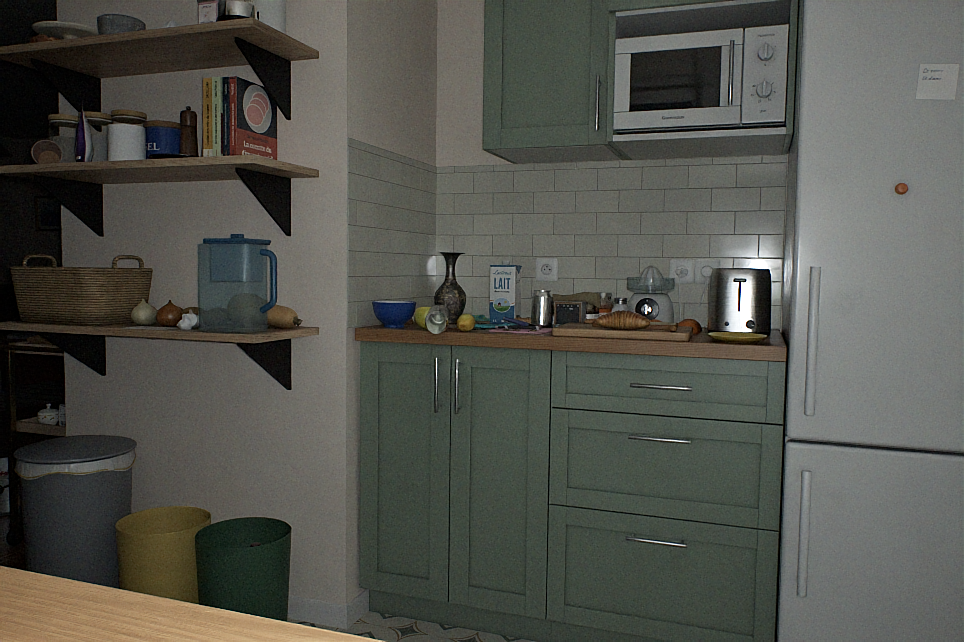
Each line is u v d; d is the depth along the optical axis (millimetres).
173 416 2458
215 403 2399
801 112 1770
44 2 4171
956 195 1673
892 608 1763
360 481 2308
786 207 2362
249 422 2360
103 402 2553
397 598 2362
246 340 1975
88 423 2581
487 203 2737
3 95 6502
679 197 2512
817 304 1726
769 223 2423
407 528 2273
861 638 1789
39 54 2202
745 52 2056
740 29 2057
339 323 2233
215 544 2216
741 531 1943
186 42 2063
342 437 2252
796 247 1790
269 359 2190
